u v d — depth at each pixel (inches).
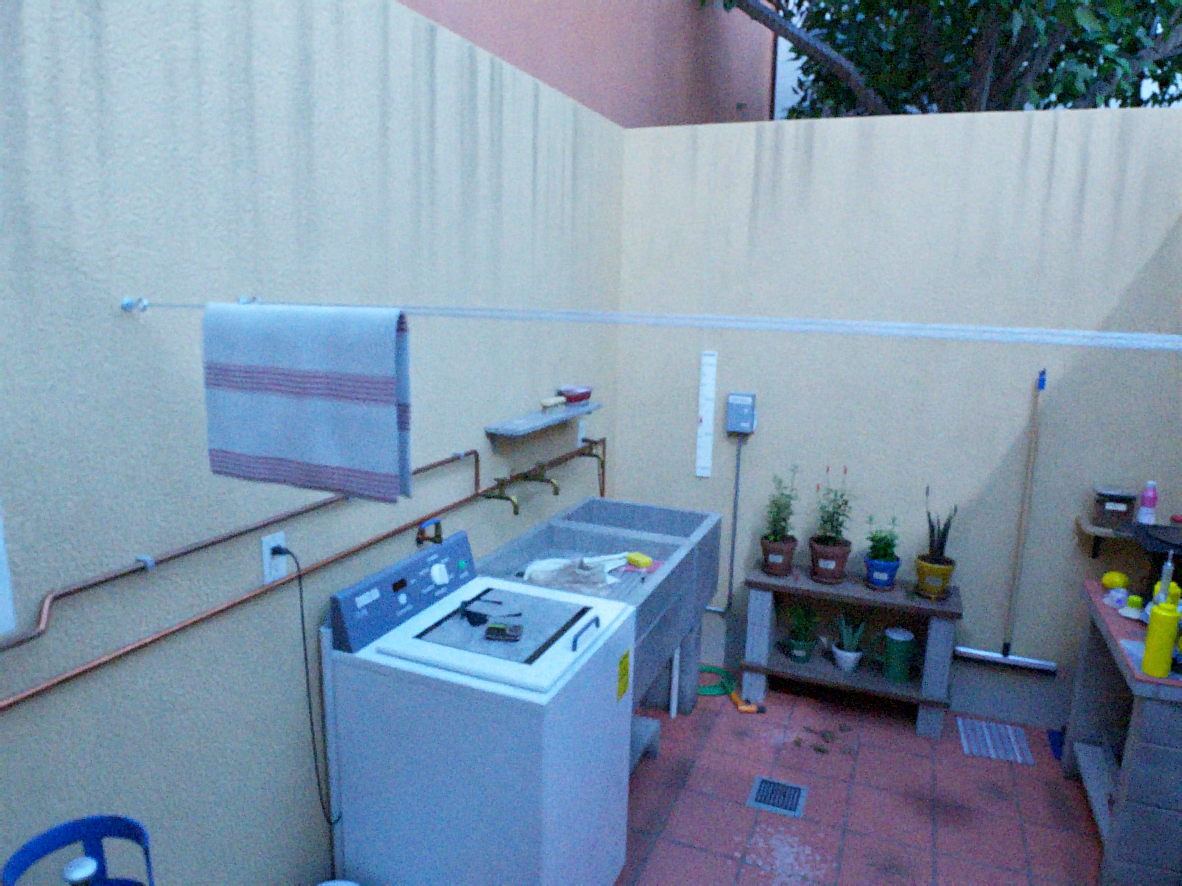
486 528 109.98
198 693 65.57
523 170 110.14
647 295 148.03
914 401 132.51
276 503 72.27
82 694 55.59
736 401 142.00
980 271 125.33
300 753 78.15
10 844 51.17
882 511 137.46
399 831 78.87
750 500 146.56
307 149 71.53
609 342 147.25
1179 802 85.21
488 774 73.07
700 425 147.45
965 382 128.88
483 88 98.35
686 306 145.43
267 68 66.12
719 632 153.20
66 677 53.50
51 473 52.21
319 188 73.51
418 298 89.99
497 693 71.11
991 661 132.47
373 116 79.56
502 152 104.29
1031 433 126.14
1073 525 125.75
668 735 129.20
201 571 64.88
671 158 142.07
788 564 138.20
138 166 55.99
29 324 49.89
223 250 63.94
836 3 198.14
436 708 74.23
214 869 68.57
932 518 134.33
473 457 104.88
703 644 154.93
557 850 75.42
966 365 128.41
